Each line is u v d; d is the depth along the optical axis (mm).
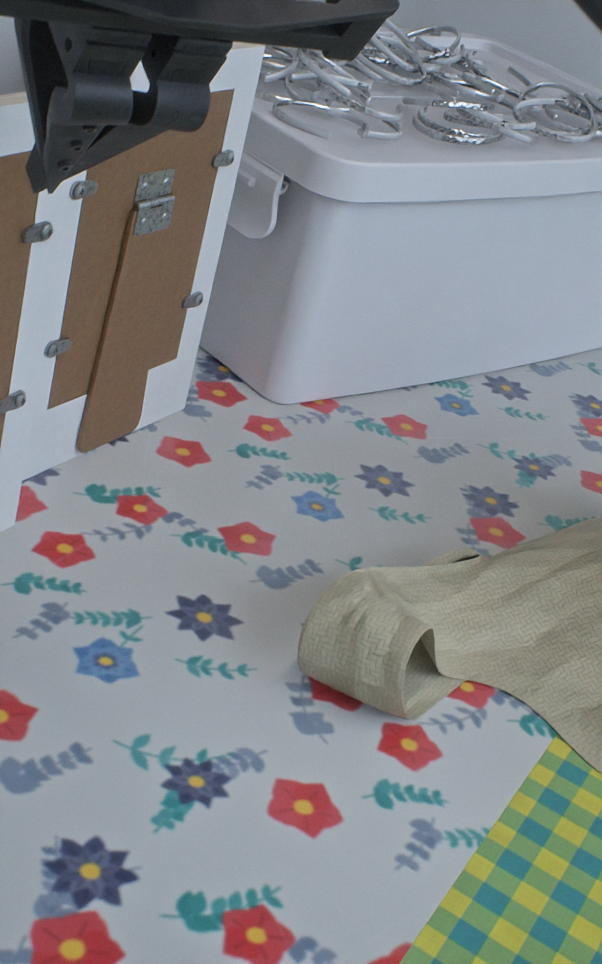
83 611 661
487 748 650
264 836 566
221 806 574
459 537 809
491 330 990
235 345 907
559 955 554
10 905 507
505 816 614
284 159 817
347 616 631
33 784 559
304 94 939
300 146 806
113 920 512
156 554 717
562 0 1213
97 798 561
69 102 409
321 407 908
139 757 587
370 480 840
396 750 632
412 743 639
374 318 898
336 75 929
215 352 925
